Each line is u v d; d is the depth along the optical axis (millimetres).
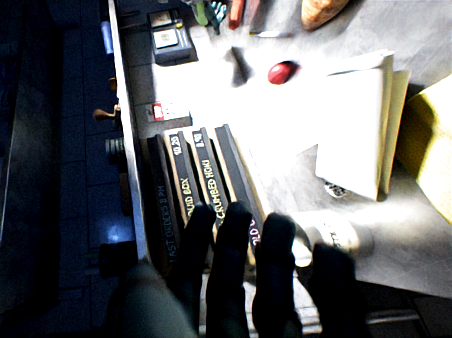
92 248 574
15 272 437
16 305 426
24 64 605
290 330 74
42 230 568
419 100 268
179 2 900
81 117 740
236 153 568
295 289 485
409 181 298
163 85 748
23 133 546
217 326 77
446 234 269
